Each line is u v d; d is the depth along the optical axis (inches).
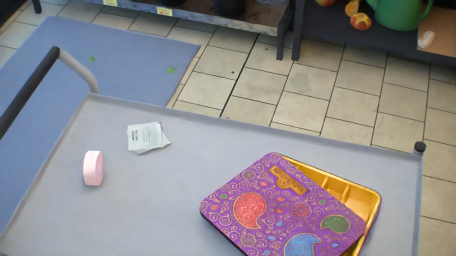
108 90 104.52
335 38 104.10
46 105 101.89
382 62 110.23
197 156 48.02
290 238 40.05
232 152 48.31
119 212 44.05
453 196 87.55
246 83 105.94
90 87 51.93
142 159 47.79
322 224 40.84
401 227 42.89
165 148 48.64
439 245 81.33
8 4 122.01
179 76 106.84
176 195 45.21
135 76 107.14
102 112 51.65
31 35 116.29
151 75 107.27
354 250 40.59
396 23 104.67
